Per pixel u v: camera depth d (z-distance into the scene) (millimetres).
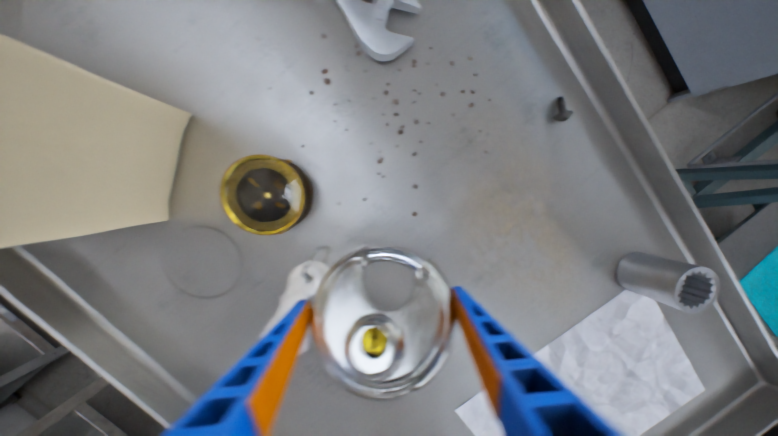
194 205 199
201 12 181
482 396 245
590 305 241
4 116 100
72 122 121
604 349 248
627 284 229
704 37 873
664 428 270
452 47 198
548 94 209
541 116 211
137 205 169
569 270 234
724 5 791
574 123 214
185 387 220
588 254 233
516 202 220
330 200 207
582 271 235
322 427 236
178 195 197
